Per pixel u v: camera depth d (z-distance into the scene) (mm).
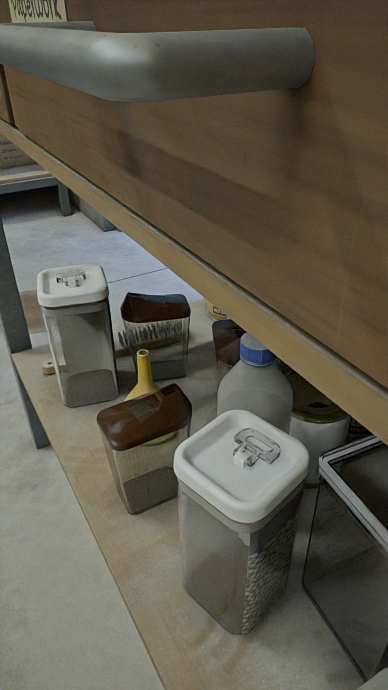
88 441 716
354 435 717
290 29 88
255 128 110
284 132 102
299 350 123
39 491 953
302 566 552
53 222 2160
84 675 688
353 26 80
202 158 133
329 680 459
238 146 117
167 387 576
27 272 1750
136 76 77
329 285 104
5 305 854
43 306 672
